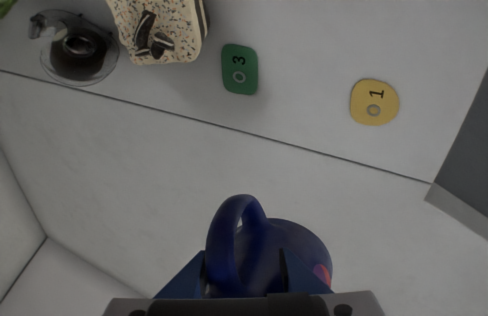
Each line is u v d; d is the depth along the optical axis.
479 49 0.279
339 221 0.469
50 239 0.848
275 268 0.222
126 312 0.126
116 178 0.571
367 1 0.289
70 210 0.702
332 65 0.338
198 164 0.486
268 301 0.101
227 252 0.196
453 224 0.410
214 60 0.376
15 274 0.764
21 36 0.440
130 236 0.681
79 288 0.814
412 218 0.426
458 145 0.535
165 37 0.316
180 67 0.395
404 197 0.409
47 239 0.845
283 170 0.444
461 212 0.418
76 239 0.786
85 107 0.487
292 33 0.330
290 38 0.334
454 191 0.469
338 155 0.403
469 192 0.482
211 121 0.431
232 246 0.198
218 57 0.372
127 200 0.601
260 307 0.100
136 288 0.848
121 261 0.773
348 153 0.397
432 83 0.315
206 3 0.337
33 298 0.759
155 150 0.496
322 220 0.478
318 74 0.349
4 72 0.500
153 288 0.810
